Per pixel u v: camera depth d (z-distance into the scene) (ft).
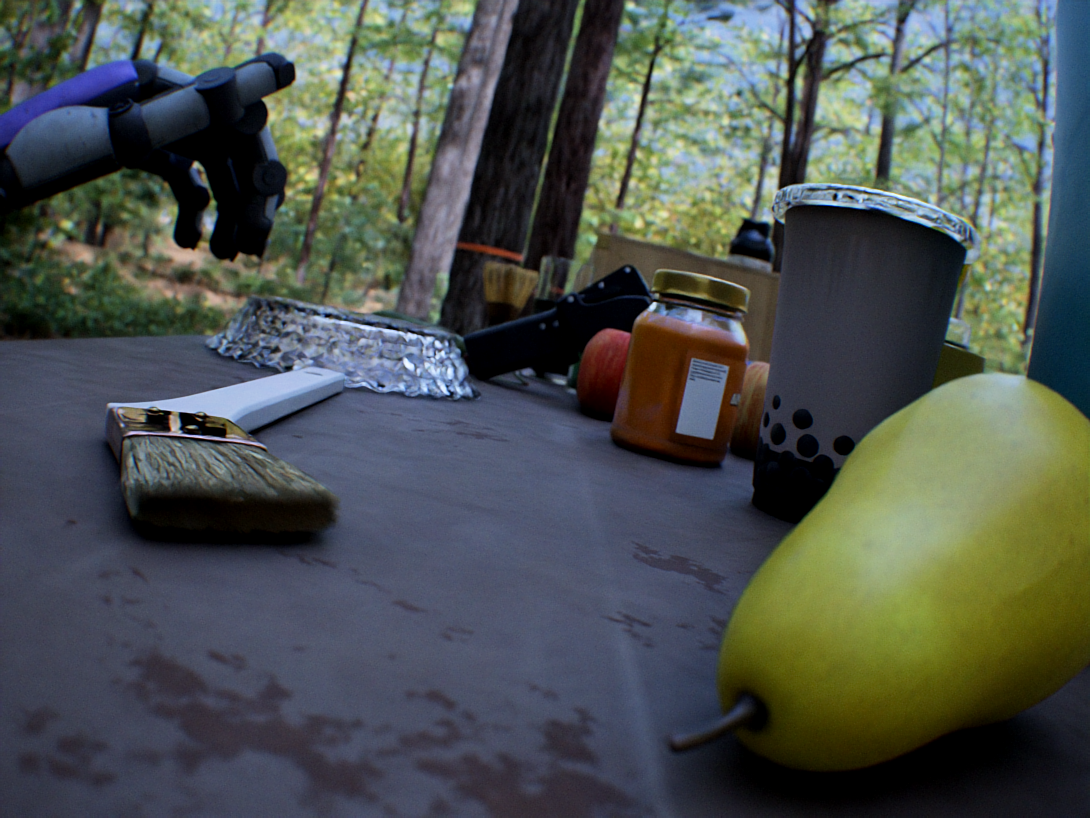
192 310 27.375
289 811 0.245
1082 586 0.322
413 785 0.284
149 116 1.295
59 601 0.343
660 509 0.965
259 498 0.512
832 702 0.295
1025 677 0.325
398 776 0.288
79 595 0.358
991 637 0.308
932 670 0.296
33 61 17.742
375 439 1.025
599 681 0.426
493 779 0.302
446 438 1.160
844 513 0.358
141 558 0.435
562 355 2.279
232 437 0.652
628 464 1.288
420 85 124.717
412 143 126.486
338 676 0.363
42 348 1.111
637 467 1.276
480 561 0.606
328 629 0.415
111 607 0.359
